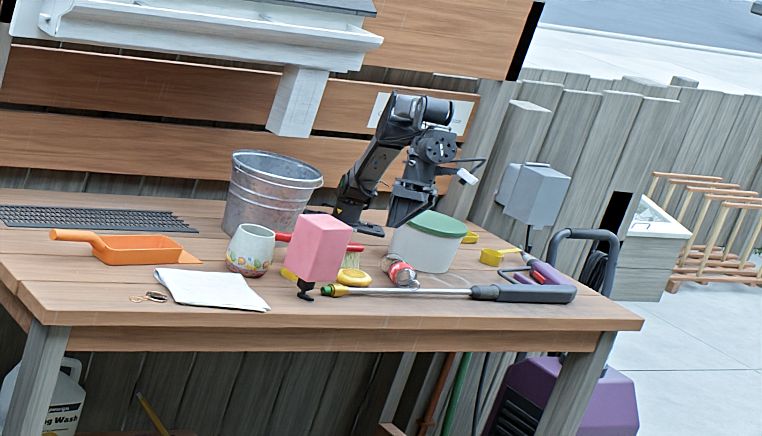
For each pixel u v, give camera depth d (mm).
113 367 3290
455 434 3861
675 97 6296
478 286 2835
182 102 3023
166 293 2516
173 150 3063
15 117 2875
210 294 2536
